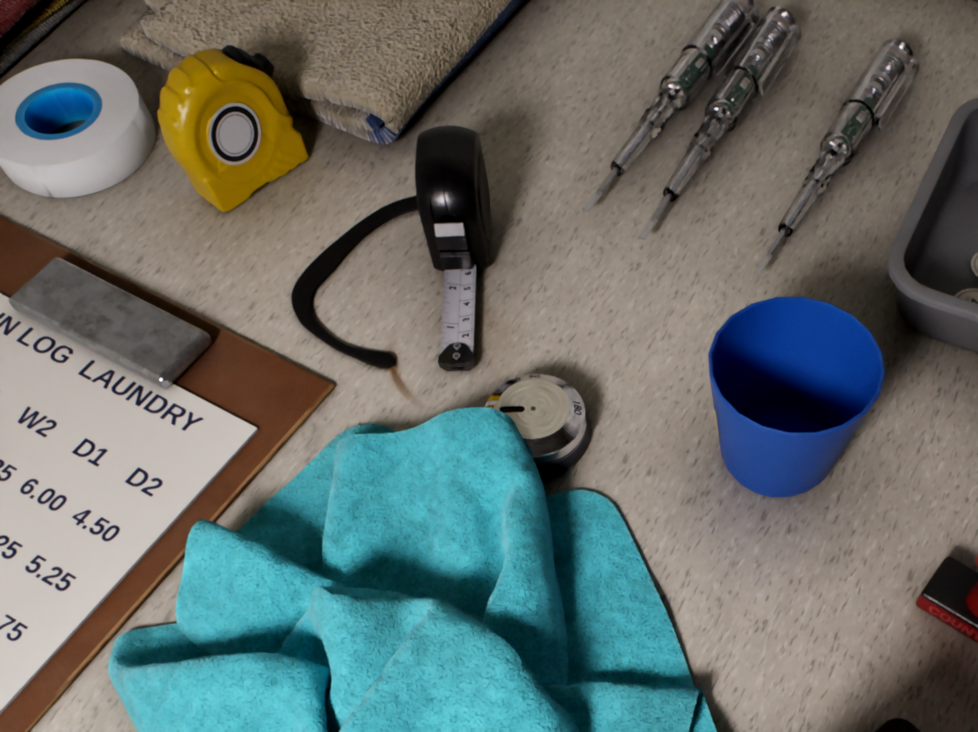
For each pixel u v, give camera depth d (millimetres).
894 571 406
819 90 524
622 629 392
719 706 382
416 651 344
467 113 517
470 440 399
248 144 471
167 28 500
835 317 388
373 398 441
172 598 400
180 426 430
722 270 473
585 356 451
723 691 384
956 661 389
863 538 412
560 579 401
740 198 492
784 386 426
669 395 442
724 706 382
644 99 521
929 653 391
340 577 392
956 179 487
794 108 519
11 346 447
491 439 399
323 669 355
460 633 345
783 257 476
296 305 460
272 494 421
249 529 411
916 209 441
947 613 388
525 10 551
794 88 525
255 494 421
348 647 348
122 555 403
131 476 419
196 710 345
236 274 471
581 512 414
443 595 390
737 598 401
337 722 356
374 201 491
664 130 512
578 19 548
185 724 346
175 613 398
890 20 548
